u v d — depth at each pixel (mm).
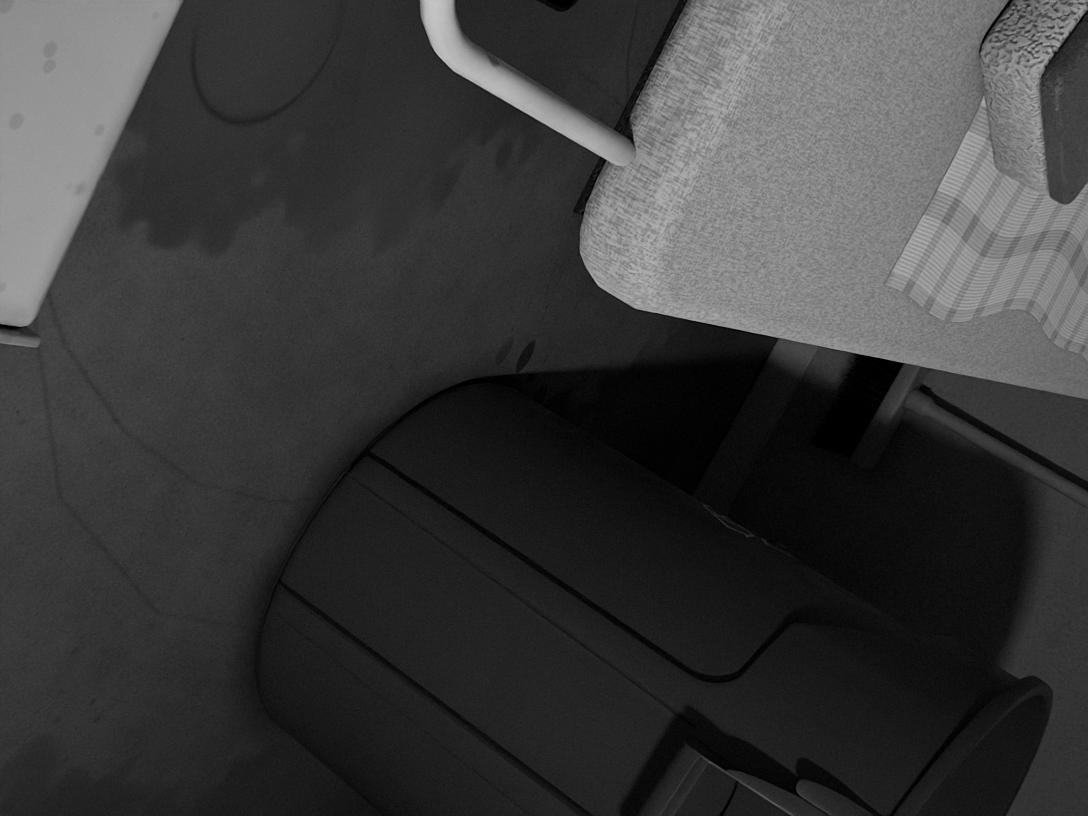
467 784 2143
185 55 1691
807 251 624
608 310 2635
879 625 2167
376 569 2209
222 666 2290
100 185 1689
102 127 318
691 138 528
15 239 315
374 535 2223
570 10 2159
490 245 2284
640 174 533
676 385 2967
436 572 2183
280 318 2011
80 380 1804
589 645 2087
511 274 2362
